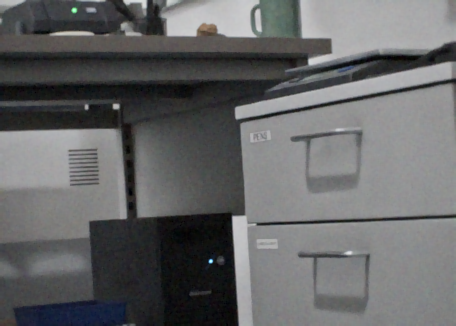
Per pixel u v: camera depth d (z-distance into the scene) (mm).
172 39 2161
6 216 3345
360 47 2768
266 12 2321
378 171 1736
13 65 2095
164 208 2964
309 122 1893
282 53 2280
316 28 2927
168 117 2925
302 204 1920
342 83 1872
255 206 2052
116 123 3117
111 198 3498
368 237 1764
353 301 1804
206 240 2434
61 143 3435
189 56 2238
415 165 1659
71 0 2710
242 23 3244
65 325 2330
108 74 2180
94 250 2676
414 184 1663
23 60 2104
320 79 1928
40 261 3384
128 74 2199
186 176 2852
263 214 2029
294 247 1946
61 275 3411
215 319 2433
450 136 1589
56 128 3038
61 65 2138
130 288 2512
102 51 2096
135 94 2686
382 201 1730
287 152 1954
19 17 2699
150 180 3029
